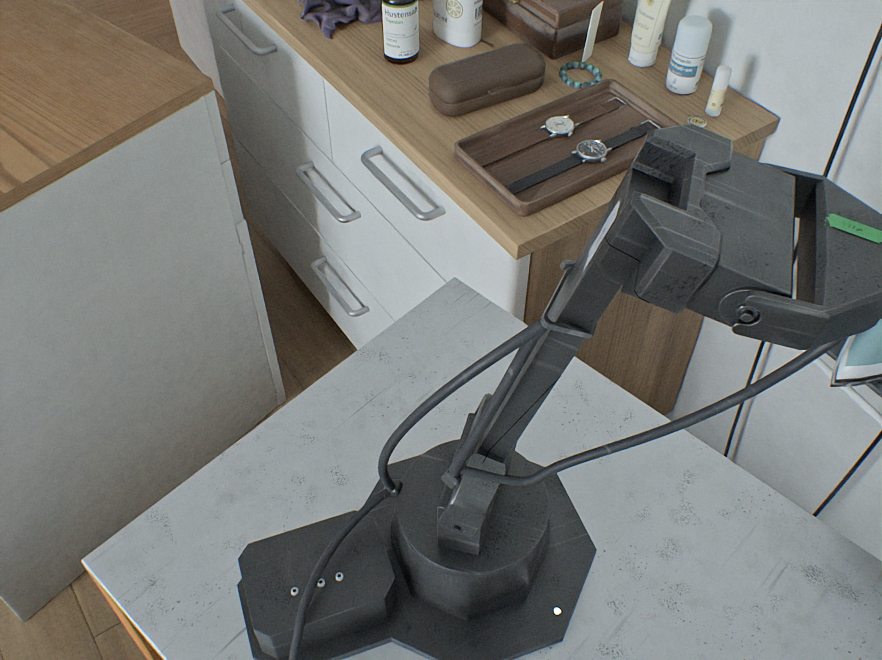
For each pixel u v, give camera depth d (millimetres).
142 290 1352
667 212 398
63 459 1396
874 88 1037
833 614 722
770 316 398
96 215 1210
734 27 1171
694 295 407
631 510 786
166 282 1385
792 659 697
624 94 1179
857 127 1079
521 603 718
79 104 1208
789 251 412
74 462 1420
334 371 891
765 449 1502
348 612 670
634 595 732
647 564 751
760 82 1174
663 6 1176
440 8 1256
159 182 1272
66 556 1521
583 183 1051
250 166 1860
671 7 1250
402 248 1339
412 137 1136
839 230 421
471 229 1115
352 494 795
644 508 787
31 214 1127
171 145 1256
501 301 1132
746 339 1421
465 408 860
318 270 1661
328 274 1721
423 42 1291
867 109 1056
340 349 1938
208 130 1298
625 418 853
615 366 1396
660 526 775
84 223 1201
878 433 1267
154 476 1609
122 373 1407
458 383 514
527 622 707
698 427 1643
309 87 1376
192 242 1387
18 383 1246
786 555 757
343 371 891
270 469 813
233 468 813
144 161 1231
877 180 1087
